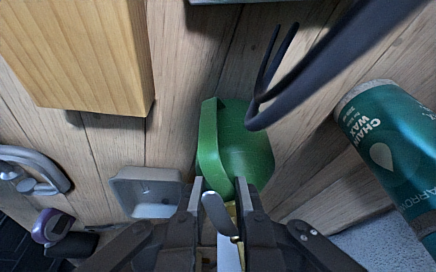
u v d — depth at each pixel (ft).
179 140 0.799
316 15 0.477
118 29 0.374
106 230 1.493
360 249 1.043
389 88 0.577
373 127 0.540
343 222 1.011
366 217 0.921
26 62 0.414
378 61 0.574
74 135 0.754
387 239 0.929
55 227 1.180
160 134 0.768
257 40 0.516
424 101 0.695
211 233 1.740
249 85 0.618
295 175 1.043
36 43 0.387
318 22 0.489
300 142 0.839
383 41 0.531
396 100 0.537
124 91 0.476
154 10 0.456
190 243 0.250
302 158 0.928
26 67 0.422
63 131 0.736
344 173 1.048
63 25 0.365
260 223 0.284
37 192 0.951
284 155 0.905
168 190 1.087
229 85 0.615
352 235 1.101
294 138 0.817
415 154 0.440
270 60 0.559
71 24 0.364
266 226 0.279
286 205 1.339
